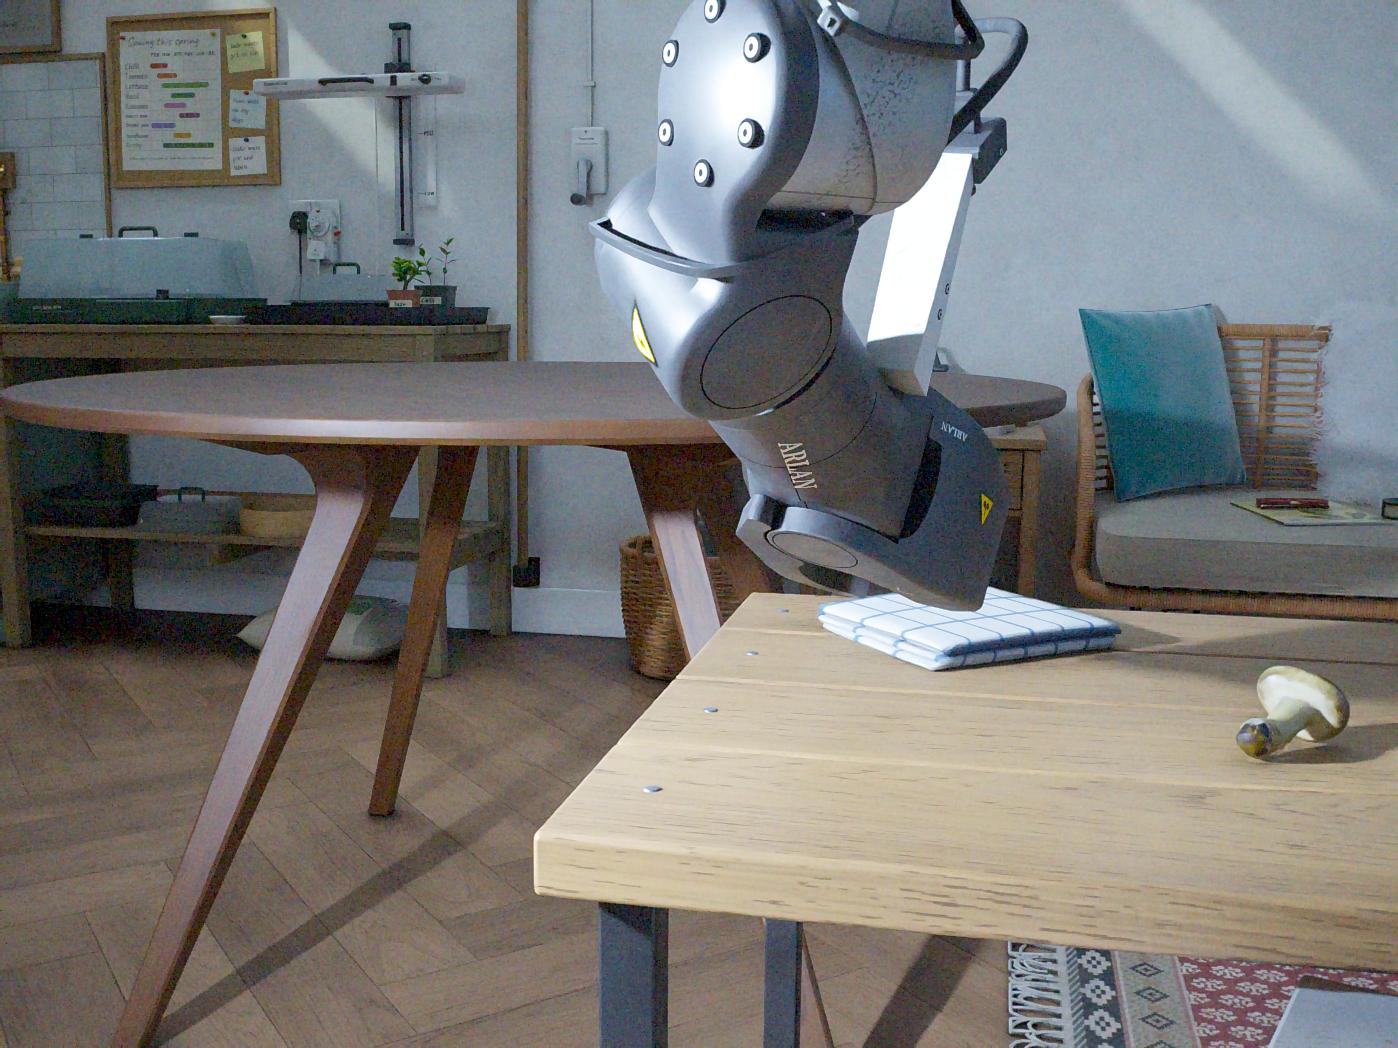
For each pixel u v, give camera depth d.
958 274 3.311
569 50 3.430
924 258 0.567
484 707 2.981
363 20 3.532
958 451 0.606
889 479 0.563
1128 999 1.707
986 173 0.577
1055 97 3.203
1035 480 2.910
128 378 1.797
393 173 3.576
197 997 1.710
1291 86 3.090
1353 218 3.104
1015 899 0.455
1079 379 3.287
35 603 3.978
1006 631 0.731
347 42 3.550
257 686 1.600
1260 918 0.439
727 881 0.476
